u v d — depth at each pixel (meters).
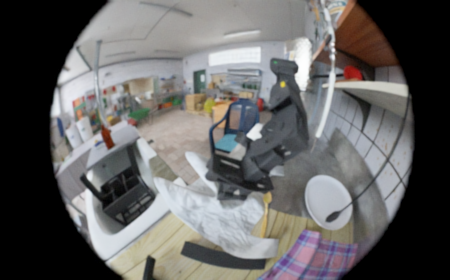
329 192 0.247
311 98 0.667
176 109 4.516
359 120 0.261
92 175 0.183
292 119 0.124
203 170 0.292
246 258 0.111
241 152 0.528
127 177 0.365
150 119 3.304
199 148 1.839
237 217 0.234
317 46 0.429
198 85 6.414
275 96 0.141
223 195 0.157
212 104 3.184
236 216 0.237
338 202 0.191
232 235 0.182
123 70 2.588
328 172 0.354
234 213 0.245
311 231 0.141
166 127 2.631
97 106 1.079
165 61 4.661
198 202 0.198
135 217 0.268
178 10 0.942
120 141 0.526
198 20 1.644
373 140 0.143
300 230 0.165
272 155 0.136
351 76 0.200
